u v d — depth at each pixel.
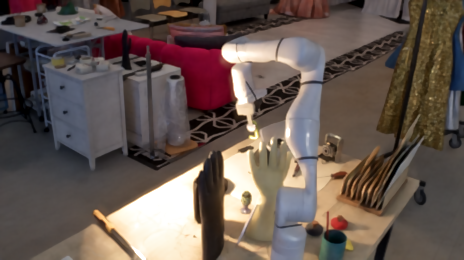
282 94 5.263
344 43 7.815
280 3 10.091
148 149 3.819
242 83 1.505
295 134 1.150
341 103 5.093
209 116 4.576
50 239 2.698
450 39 3.055
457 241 2.839
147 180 3.407
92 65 3.454
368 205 1.627
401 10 11.818
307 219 1.115
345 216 1.583
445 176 3.637
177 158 3.710
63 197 3.131
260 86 5.494
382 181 1.647
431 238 2.868
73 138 3.520
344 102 5.127
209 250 1.317
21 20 4.016
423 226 2.991
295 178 1.813
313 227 1.490
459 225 3.004
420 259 2.673
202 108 4.606
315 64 1.209
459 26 3.177
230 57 1.443
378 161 1.758
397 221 3.040
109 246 1.377
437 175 3.649
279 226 1.130
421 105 3.336
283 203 1.107
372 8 10.944
